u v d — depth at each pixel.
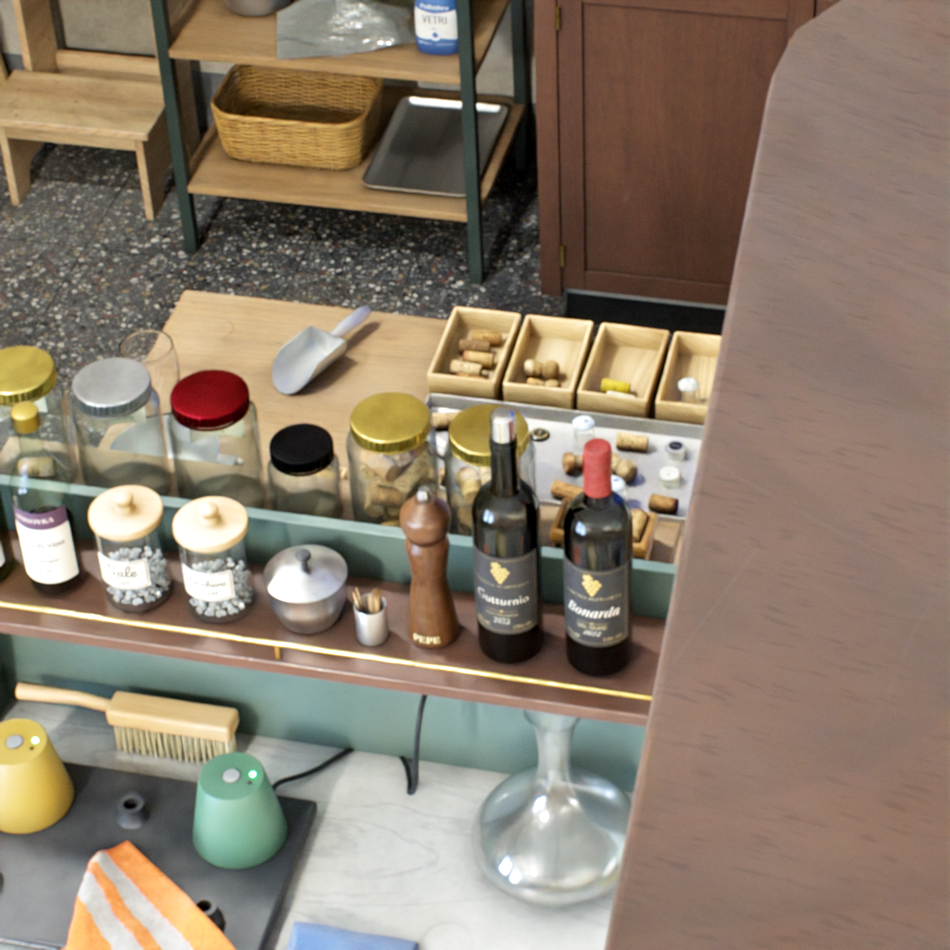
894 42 0.413
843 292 0.358
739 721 0.291
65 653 2.961
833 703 0.296
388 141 5.333
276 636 2.681
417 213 5.138
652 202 4.806
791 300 0.355
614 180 4.794
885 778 0.288
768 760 0.287
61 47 5.702
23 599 2.742
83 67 5.624
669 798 0.280
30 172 5.631
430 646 2.651
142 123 5.308
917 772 0.289
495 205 5.455
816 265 0.362
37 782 2.809
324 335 3.548
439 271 5.266
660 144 4.714
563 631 2.670
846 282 0.360
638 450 3.358
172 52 5.019
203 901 2.724
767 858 0.276
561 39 4.607
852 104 0.396
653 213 4.823
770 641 0.302
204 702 2.958
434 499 2.550
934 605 0.311
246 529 2.642
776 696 0.295
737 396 0.336
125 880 2.766
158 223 5.449
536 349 3.552
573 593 2.545
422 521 2.541
